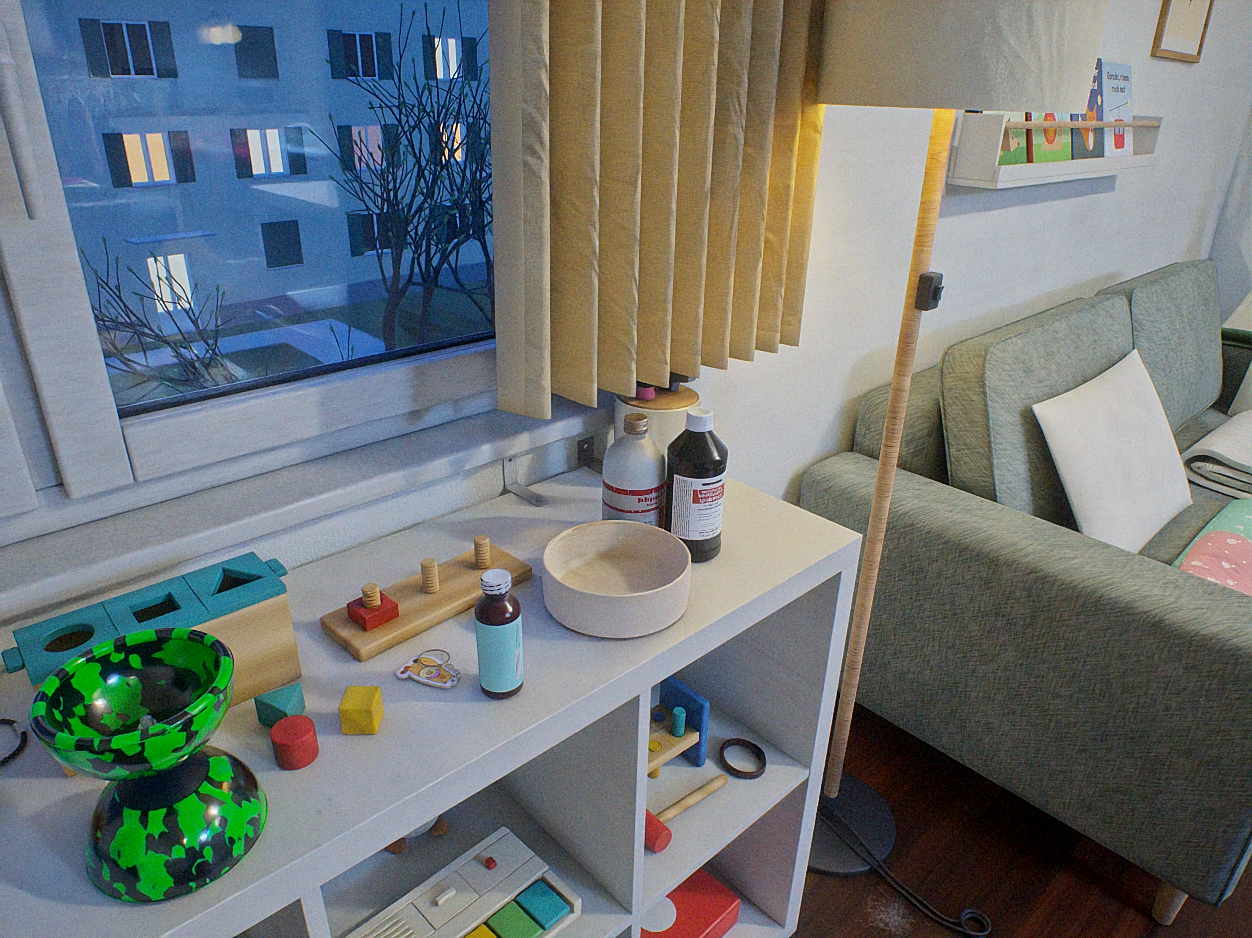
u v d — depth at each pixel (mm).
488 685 746
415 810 658
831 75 1000
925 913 1395
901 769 1702
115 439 829
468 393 1110
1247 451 1952
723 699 1284
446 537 1022
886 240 1617
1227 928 1368
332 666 792
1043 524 1418
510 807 1108
